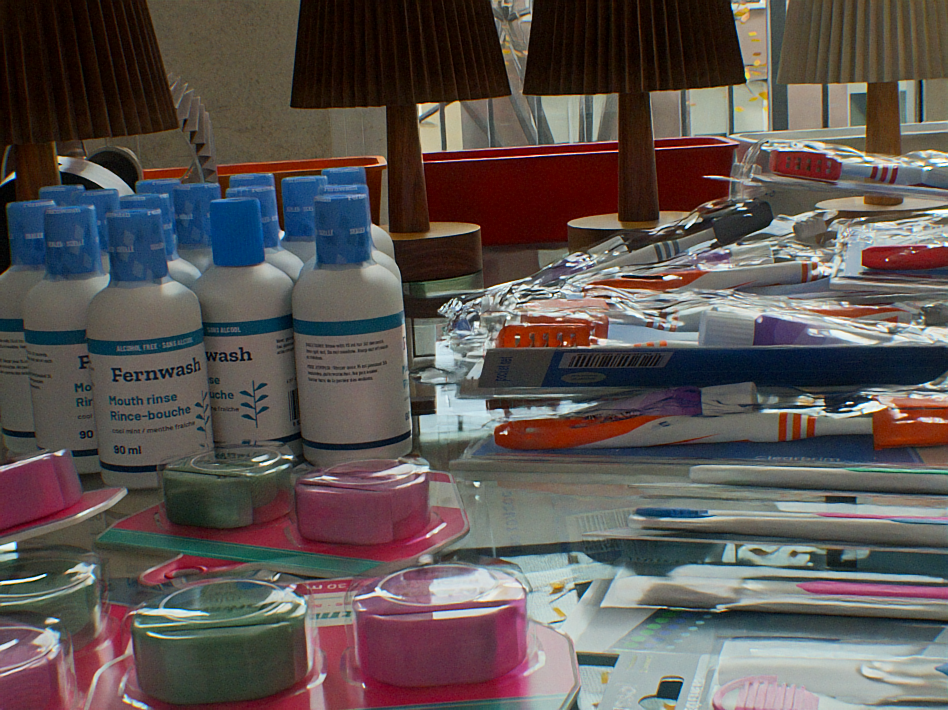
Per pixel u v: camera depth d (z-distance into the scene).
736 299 0.778
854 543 0.462
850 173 0.876
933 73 1.081
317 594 0.471
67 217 0.629
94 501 0.492
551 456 0.614
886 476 0.524
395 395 0.625
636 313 0.710
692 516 0.471
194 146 2.275
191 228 0.712
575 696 0.390
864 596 0.432
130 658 0.429
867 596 0.431
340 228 0.617
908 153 1.269
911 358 0.640
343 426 0.619
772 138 1.363
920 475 0.521
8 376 0.670
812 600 0.435
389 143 1.128
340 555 0.512
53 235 0.631
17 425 0.673
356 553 0.513
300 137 2.282
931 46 1.080
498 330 0.850
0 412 0.683
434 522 0.542
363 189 0.664
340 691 0.399
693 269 0.801
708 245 0.897
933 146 1.269
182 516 0.566
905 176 0.874
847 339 0.630
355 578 0.483
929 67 1.080
